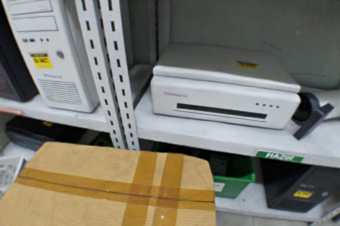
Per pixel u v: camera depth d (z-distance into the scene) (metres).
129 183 0.392
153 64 0.816
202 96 0.455
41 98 0.570
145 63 0.840
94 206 0.345
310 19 0.583
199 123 0.509
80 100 0.479
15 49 0.465
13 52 0.461
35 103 0.547
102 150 0.461
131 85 0.660
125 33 0.651
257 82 0.437
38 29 0.351
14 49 0.462
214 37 0.704
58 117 0.520
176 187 0.391
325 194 0.571
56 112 0.515
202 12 0.649
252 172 0.654
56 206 0.336
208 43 0.725
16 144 0.906
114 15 0.293
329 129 0.516
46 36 0.362
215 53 0.574
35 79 0.454
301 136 0.454
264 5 0.591
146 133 0.491
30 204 0.331
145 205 0.356
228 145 0.464
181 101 0.475
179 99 0.472
